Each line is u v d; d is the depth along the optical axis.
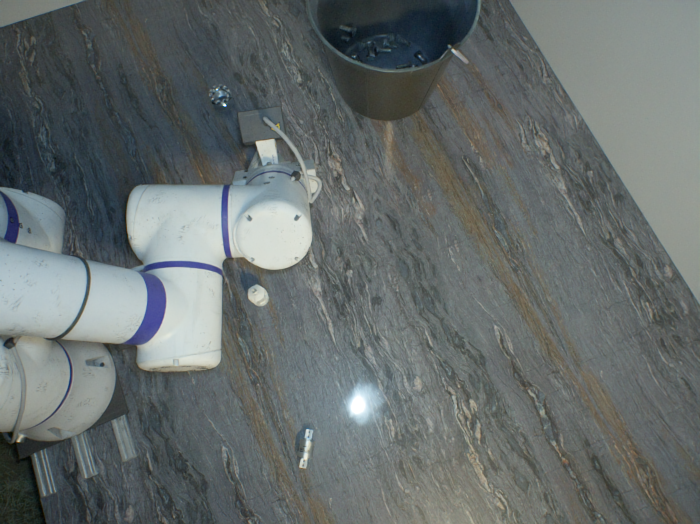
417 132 1.125
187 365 0.602
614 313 1.017
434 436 0.947
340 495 0.917
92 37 1.184
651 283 1.035
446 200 1.080
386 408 0.960
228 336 0.995
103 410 0.923
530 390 0.973
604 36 0.984
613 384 0.978
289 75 1.162
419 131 1.126
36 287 0.463
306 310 1.011
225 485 0.920
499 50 1.187
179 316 0.597
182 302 0.603
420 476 0.928
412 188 1.087
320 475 0.926
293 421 0.952
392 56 1.172
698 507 0.919
